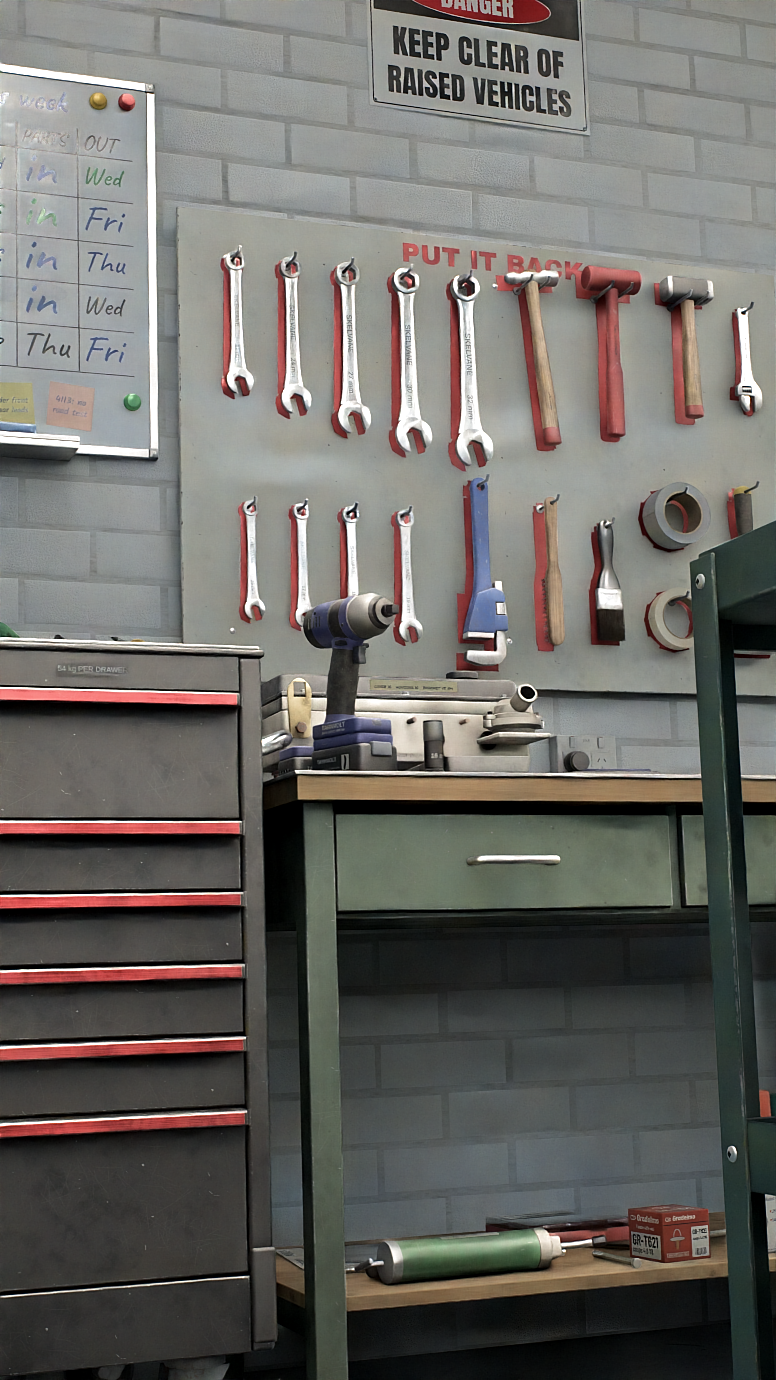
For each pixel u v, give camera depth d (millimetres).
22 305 3225
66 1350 2374
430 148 3561
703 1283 3402
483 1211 3278
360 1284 2664
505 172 3608
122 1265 2416
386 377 3422
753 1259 1146
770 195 3814
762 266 3782
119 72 3366
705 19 3826
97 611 3203
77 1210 2407
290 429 3342
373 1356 3174
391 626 3351
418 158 3549
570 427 3537
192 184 3382
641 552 3549
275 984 3212
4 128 3261
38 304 3235
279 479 3320
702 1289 3399
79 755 2497
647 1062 3428
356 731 2726
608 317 3559
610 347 3550
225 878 2540
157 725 2539
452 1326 3229
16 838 2452
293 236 3401
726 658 1233
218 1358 2490
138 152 3340
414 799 2675
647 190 3715
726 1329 3339
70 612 3187
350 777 2646
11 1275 2367
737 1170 1162
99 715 2514
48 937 2447
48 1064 2422
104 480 3244
